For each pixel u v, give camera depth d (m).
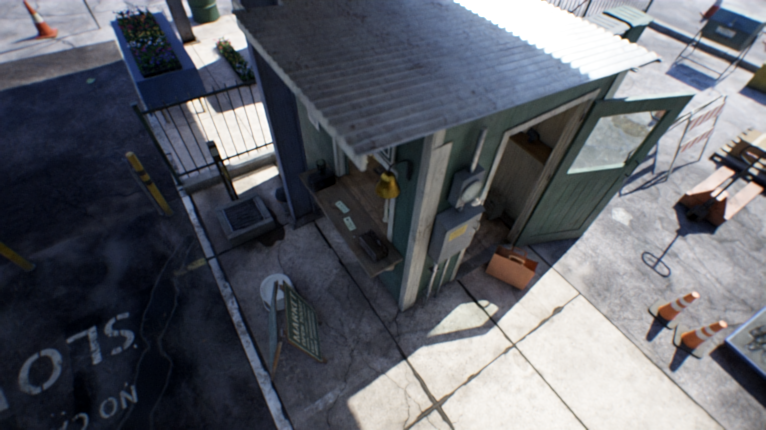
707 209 4.579
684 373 3.503
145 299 3.769
